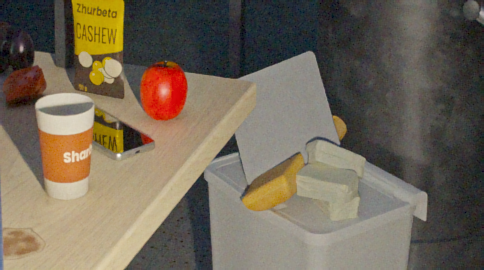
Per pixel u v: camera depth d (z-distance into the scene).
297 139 2.907
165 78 2.015
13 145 1.957
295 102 2.939
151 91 2.017
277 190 2.765
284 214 2.806
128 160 1.918
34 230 1.725
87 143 1.792
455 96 3.803
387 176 2.927
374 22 3.775
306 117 2.923
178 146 1.963
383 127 3.836
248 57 5.564
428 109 3.800
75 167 1.789
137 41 5.714
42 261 1.654
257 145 2.912
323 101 2.932
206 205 4.358
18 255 1.664
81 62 2.121
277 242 2.821
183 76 2.039
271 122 2.928
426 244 3.896
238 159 3.043
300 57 2.977
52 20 5.936
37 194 1.817
